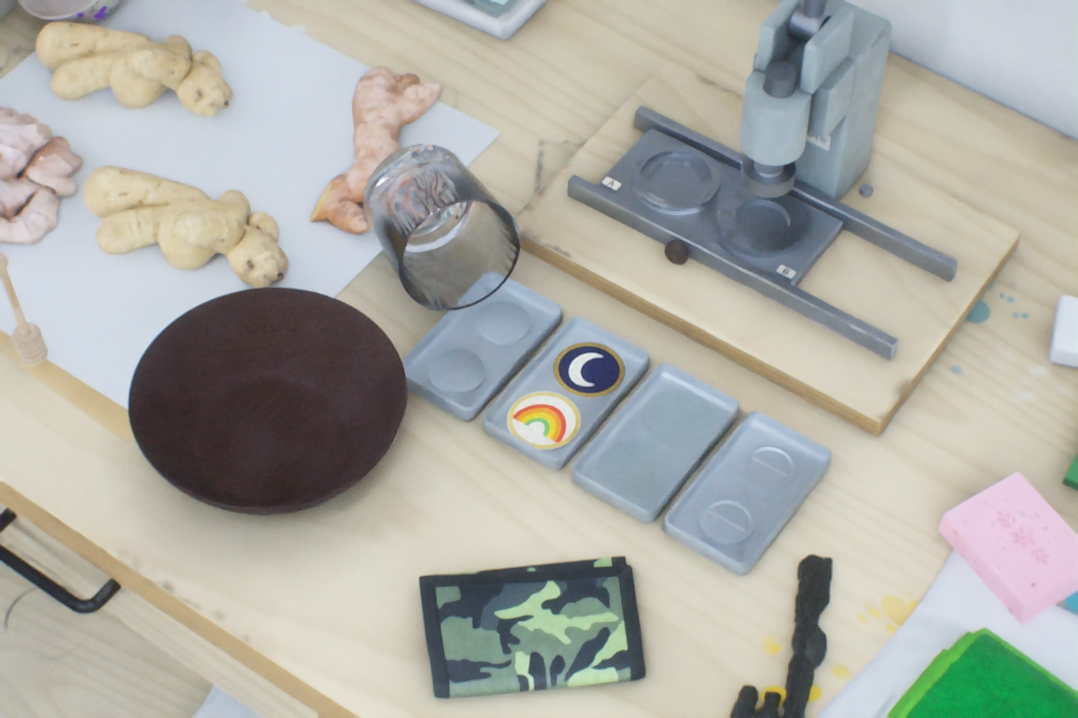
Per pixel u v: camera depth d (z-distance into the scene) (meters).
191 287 1.469
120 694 2.027
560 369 1.421
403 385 1.355
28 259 1.485
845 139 1.445
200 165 1.544
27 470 1.370
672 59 1.620
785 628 1.299
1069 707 1.242
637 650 1.271
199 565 1.325
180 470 1.346
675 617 1.304
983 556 1.308
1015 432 1.396
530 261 1.488
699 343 1.442
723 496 1.357
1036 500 1.336
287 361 1.415
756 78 1.376
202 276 1.476
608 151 1.532
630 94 1.595
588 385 1.413
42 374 1.421
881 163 1.527
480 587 1.301
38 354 1.419
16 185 1.496
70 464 1.373
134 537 1.338
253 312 1.407
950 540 1.335
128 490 1.361
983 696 1.246
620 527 1.346
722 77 1.608
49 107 1.583
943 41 1.593
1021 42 1.546
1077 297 1.472
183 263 1.457
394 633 1.295
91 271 1.478
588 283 1.472
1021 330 1.452
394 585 1.317
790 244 1.454
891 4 1.600
